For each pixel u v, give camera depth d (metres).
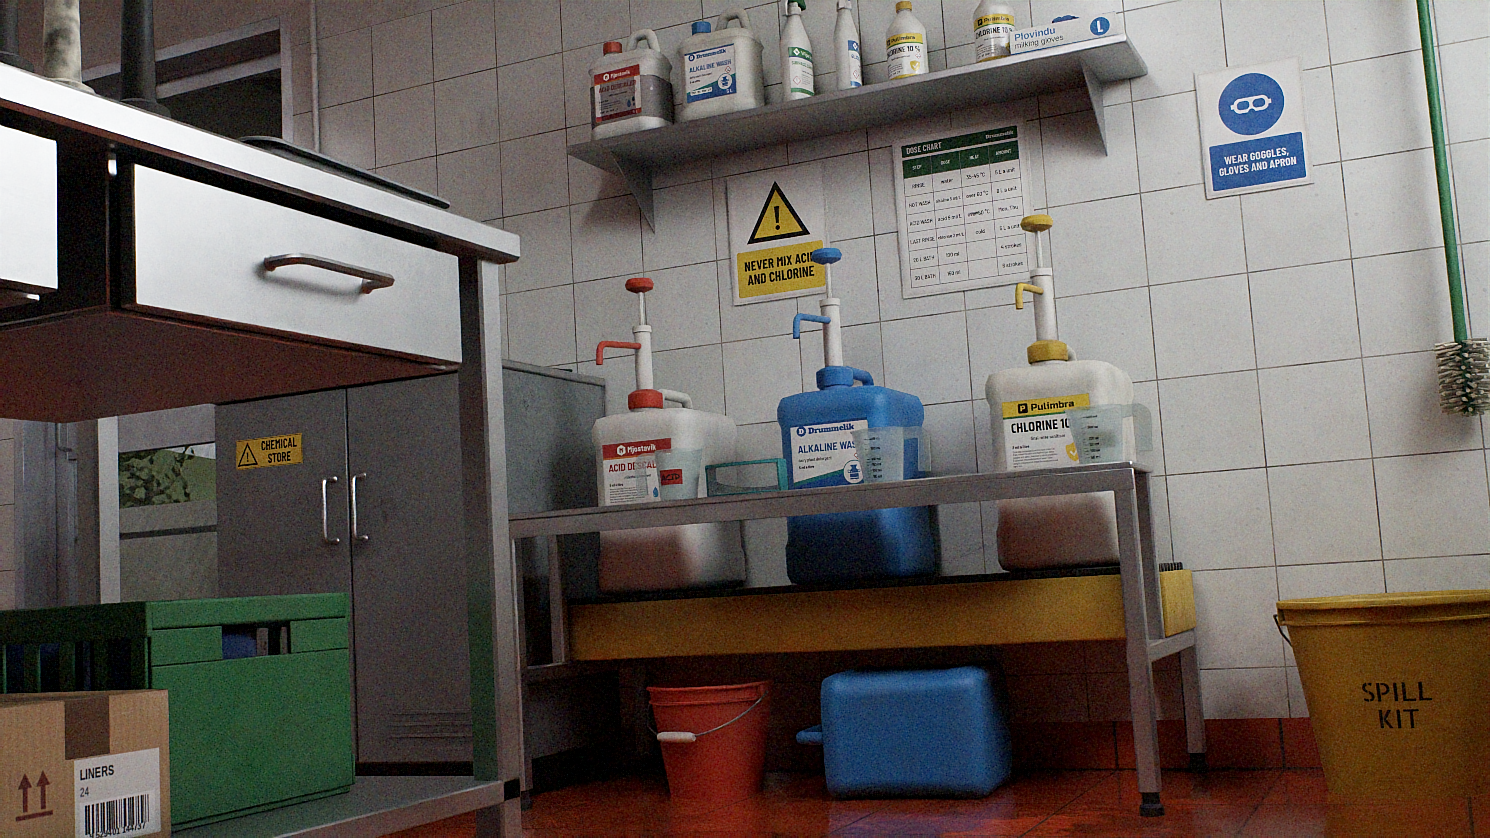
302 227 1.453
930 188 3.383
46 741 1.221
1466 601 2.500
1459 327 2.843
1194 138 3.149
